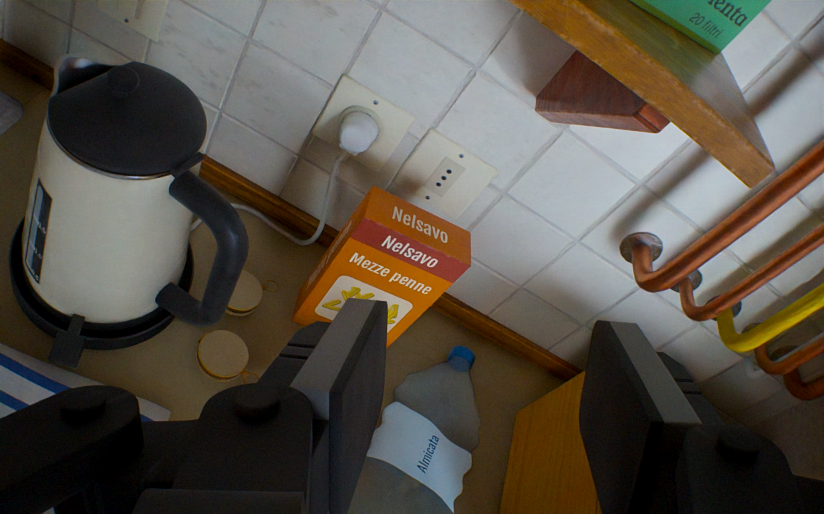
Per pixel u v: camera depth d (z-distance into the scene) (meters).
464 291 0.714
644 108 0.304
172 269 0.497
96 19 0.553
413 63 0.518
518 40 0.479
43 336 0.482
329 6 0.496
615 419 0.080
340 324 0.089
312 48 0.530
